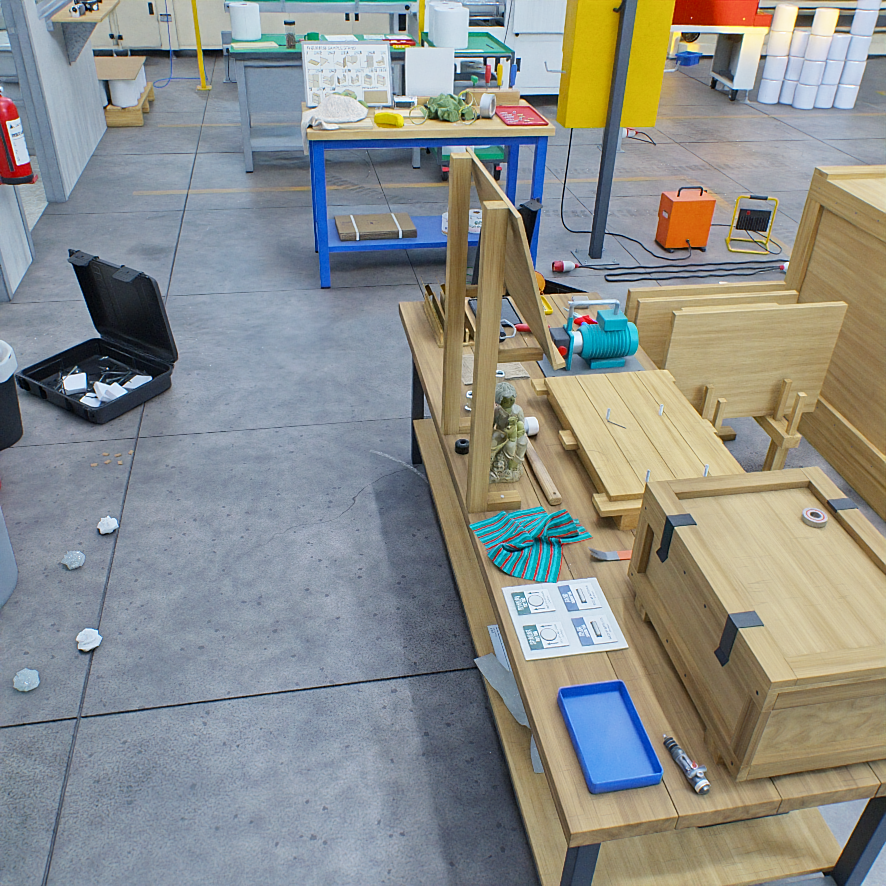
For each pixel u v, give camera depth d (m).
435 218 4.789
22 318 4.004
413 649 2.375
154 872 1.831
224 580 2.582
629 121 4.460
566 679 1.521
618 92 4.305
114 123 6.892
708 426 2.086
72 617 2.439
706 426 2.086
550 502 1.931
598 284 4.528
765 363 2.701
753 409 2.799
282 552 2.694
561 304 2.844
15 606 2.468
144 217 5.180
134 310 3.484
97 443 3.167
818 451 3.253
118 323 3.615
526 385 2.388
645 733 1.395
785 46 8.009
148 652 2.339
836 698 1.245
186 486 2.964
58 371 3.568
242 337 3.907
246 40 5.866
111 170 5.942
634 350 2.440
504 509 1.916
